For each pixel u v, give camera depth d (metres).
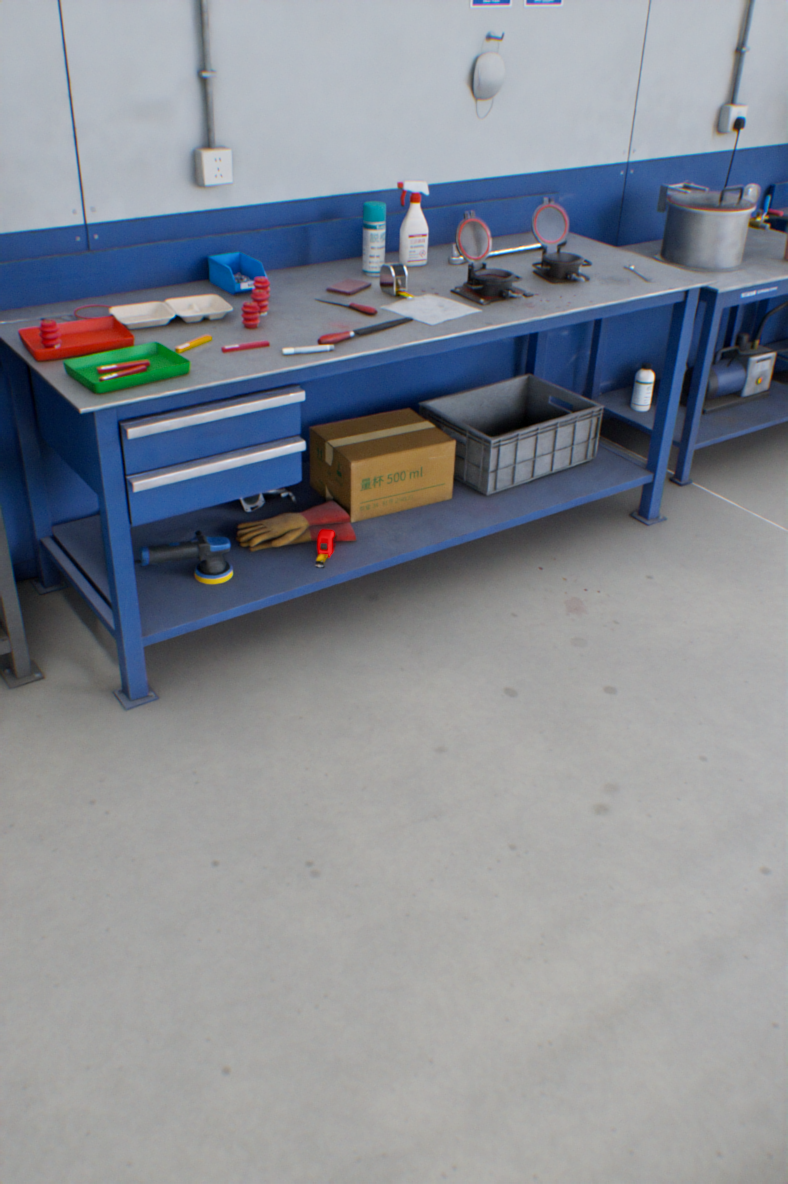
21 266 2.774
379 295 3.014
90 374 2.427
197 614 2.770
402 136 3.274
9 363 2.810
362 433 3.285
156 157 2.877
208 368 2.490
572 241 3.597
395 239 3.392
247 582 2.910
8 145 2.655
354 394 3.619
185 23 2.762
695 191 3.848
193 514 3.230
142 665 2.703
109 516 2.454
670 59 3.741
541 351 3.900
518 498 3.385
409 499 3.280
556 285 3.151
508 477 3.409
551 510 3.356
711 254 3.686
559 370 4.131
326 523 3.136
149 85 2.782
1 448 2.999
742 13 3.834
